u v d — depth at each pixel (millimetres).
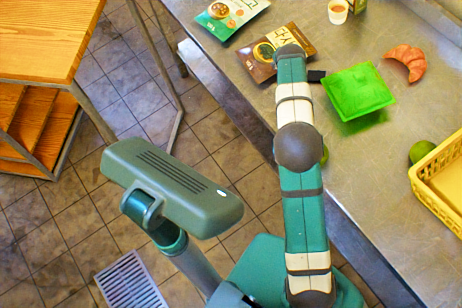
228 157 2438
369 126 1448
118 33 2941
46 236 2392
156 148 734
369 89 1394
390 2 1650
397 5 1639
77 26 1636
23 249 2379
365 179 1374
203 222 629
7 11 1724
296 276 1011
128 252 2287
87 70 2844
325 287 1029
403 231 1291
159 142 2541
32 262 2340
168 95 2671
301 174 930
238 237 2239
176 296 2158
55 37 1628
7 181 2575
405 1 1618
